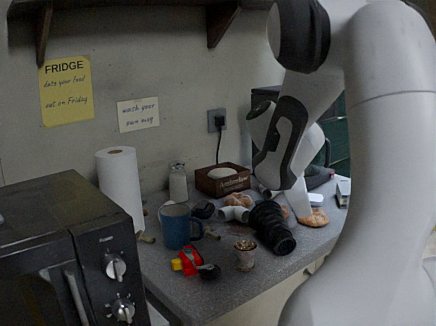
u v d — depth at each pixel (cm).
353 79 29.7
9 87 87.9
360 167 28.7
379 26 27.6
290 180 70.9
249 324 83.6
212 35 124.5
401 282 23.2
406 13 27.1
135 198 94.4
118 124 113.4
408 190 24.8
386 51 26.8
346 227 29.1
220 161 144.1
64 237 52.8
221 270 80.4
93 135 108.7
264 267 80.7
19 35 85.9
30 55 89.9
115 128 113.0
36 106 94.8
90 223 57.6
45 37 82.5
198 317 65.9
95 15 99.8
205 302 69.4
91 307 58.6
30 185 75.2
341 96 210.7
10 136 91.2
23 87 90.8
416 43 26.1
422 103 25.1
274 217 88.9
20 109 91.7
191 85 128.0
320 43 34.3
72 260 54.3
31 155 96.8
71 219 58.7
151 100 119.0
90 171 110.4
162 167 127.6
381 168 26.5
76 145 105.7
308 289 27.2
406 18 26.9
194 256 79.8
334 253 28.5
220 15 118.8
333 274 26.6
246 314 81.8
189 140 132.5
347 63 30.9
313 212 102.1
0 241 49.8
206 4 118.1
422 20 27.6
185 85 126.4
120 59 108.8
